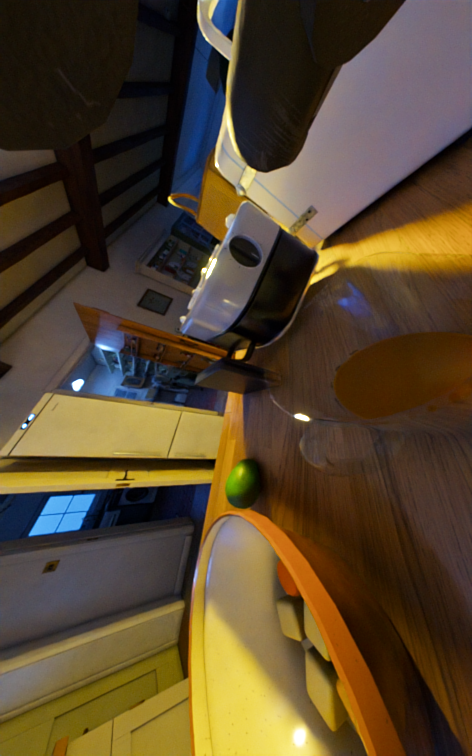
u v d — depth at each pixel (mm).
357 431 196
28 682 1147
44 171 1465
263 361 434
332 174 273
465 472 126
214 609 175
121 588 1606
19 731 1035
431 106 196
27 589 1371
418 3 150
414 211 242
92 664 1287
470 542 114
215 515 357
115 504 3493
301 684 142
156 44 2055
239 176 305
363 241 302
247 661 152
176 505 2724
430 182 238
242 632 165
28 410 1742
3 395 1696
